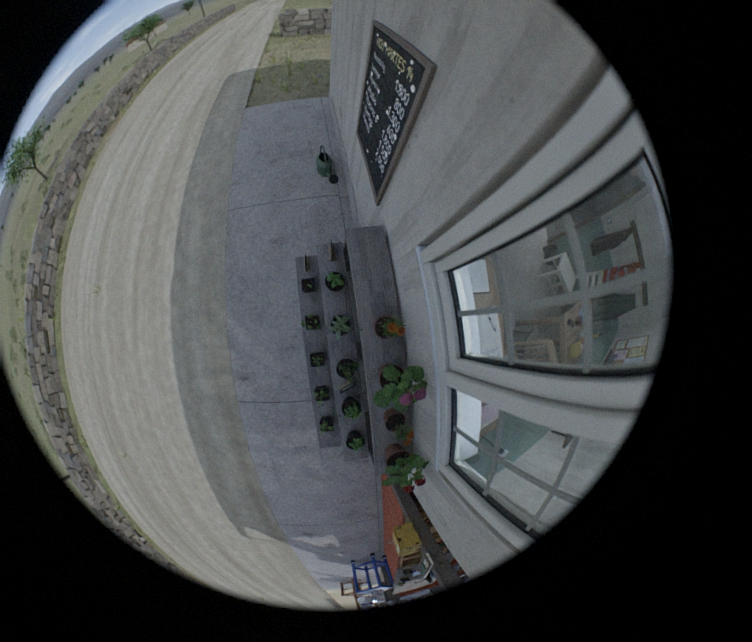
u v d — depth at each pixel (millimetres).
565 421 113
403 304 963
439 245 600
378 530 1023
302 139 2270
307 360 1274
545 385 204
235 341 1677
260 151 2217
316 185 2089
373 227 1085
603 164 77
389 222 1035
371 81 815
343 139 1920
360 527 1060
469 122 343
